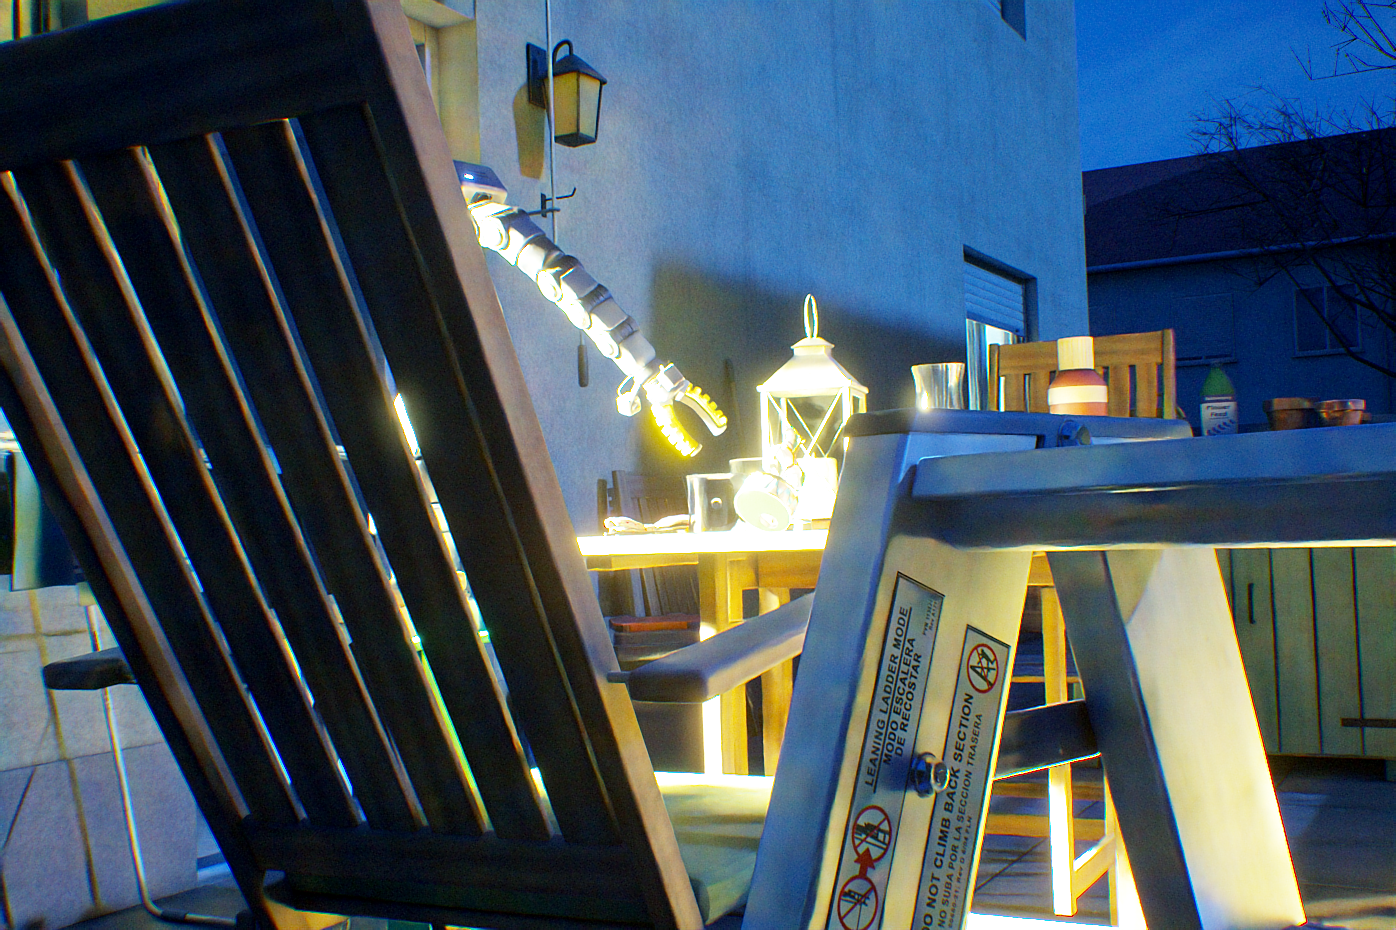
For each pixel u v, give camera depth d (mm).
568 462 4516
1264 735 4011
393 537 986
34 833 2830
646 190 5014
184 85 862
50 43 883
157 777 3090
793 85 6114
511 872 1104
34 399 1046
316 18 809
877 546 530
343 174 858
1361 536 443
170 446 1020
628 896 1070
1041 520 517
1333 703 3931
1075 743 655
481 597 983
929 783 528
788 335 5947
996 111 8597
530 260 2032
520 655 997
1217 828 674
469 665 1019
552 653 987
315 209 882
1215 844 672
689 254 5256
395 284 883
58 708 2904
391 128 815
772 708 2406
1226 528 470
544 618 980
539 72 4461
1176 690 657
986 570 568
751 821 1300
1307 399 4217
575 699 980
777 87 5976
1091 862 2252
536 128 4456
